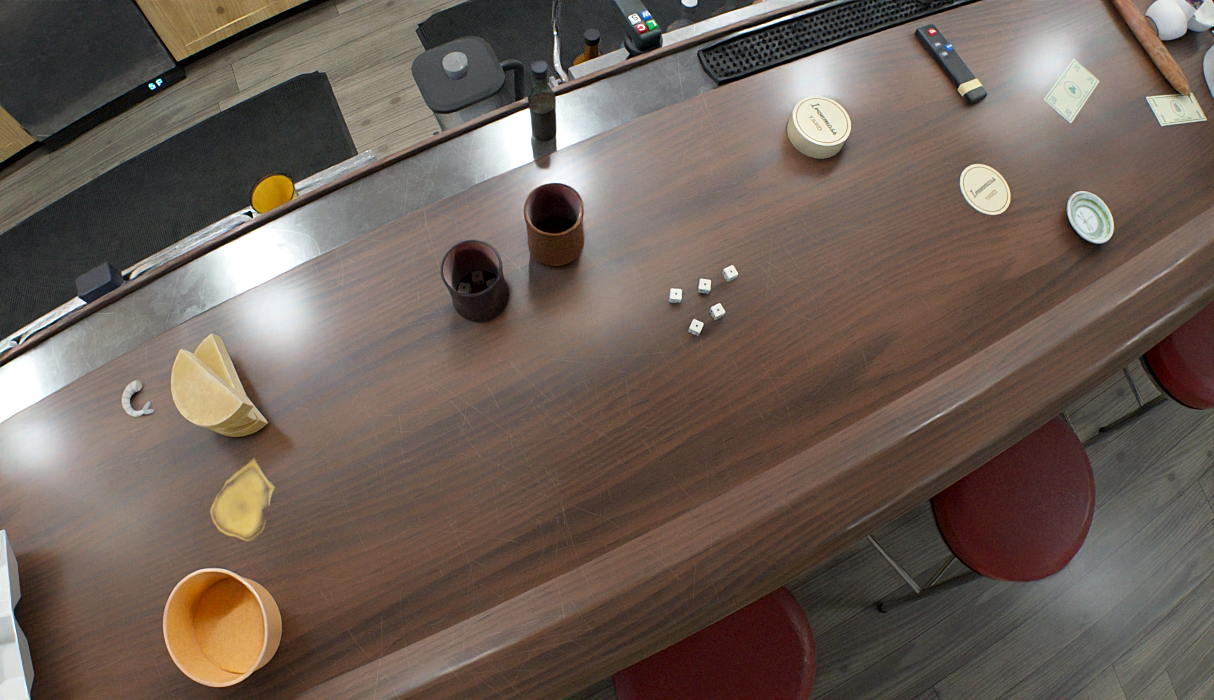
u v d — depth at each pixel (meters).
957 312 1.053
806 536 0.928
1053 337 1.020
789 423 1.002
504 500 0.967
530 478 0.976
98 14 1.928
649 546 0.942
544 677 0.874
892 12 1.239
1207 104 1.201
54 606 0.903
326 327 1.029
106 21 1.969
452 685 0.870
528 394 1.007
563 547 0.952
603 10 2.493
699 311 1.045
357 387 1.005
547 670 0.877
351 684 0.884
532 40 2.450
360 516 0.957
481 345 1.025
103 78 2.158
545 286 1.051
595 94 1.176
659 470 0.982
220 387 0.911
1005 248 1.086
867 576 1.978
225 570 0.860
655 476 0.980
